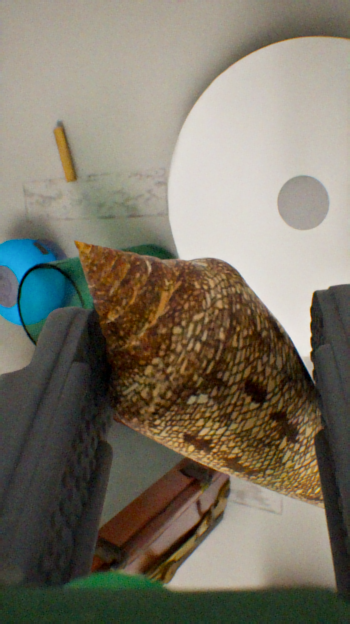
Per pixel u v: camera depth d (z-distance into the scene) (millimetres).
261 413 110
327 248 371
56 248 548
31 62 512
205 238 420
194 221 422
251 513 492
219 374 103
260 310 112
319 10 363
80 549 96
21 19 507
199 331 105
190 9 414
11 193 566
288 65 356
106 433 123
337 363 94
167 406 105
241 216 400
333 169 356
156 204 473
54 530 88
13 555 71
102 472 111
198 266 116
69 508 96
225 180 400
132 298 107
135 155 473
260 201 390
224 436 111
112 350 114
